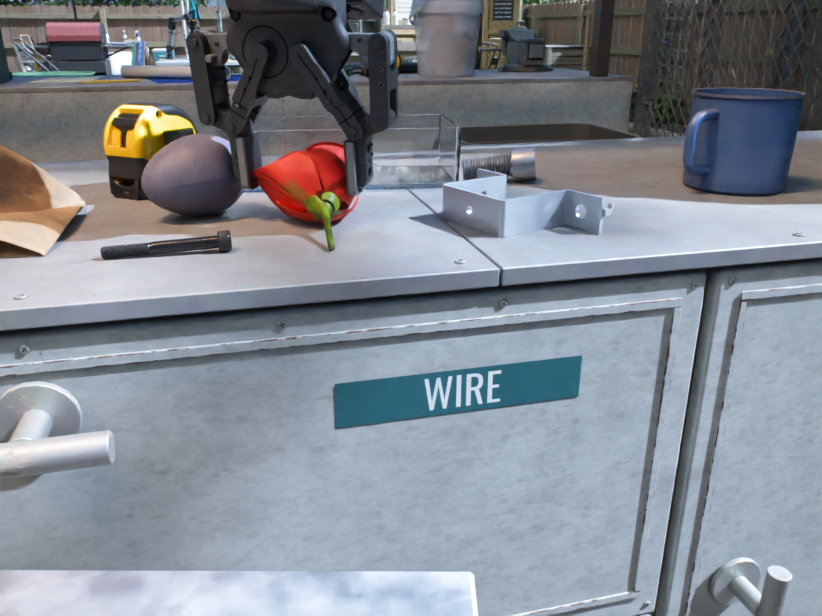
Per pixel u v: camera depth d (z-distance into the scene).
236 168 0.503
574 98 2.031
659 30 1.970
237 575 0.259
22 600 0.248
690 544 0.546
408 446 0.451
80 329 0.376
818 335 0.503
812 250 0.470
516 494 0.486
